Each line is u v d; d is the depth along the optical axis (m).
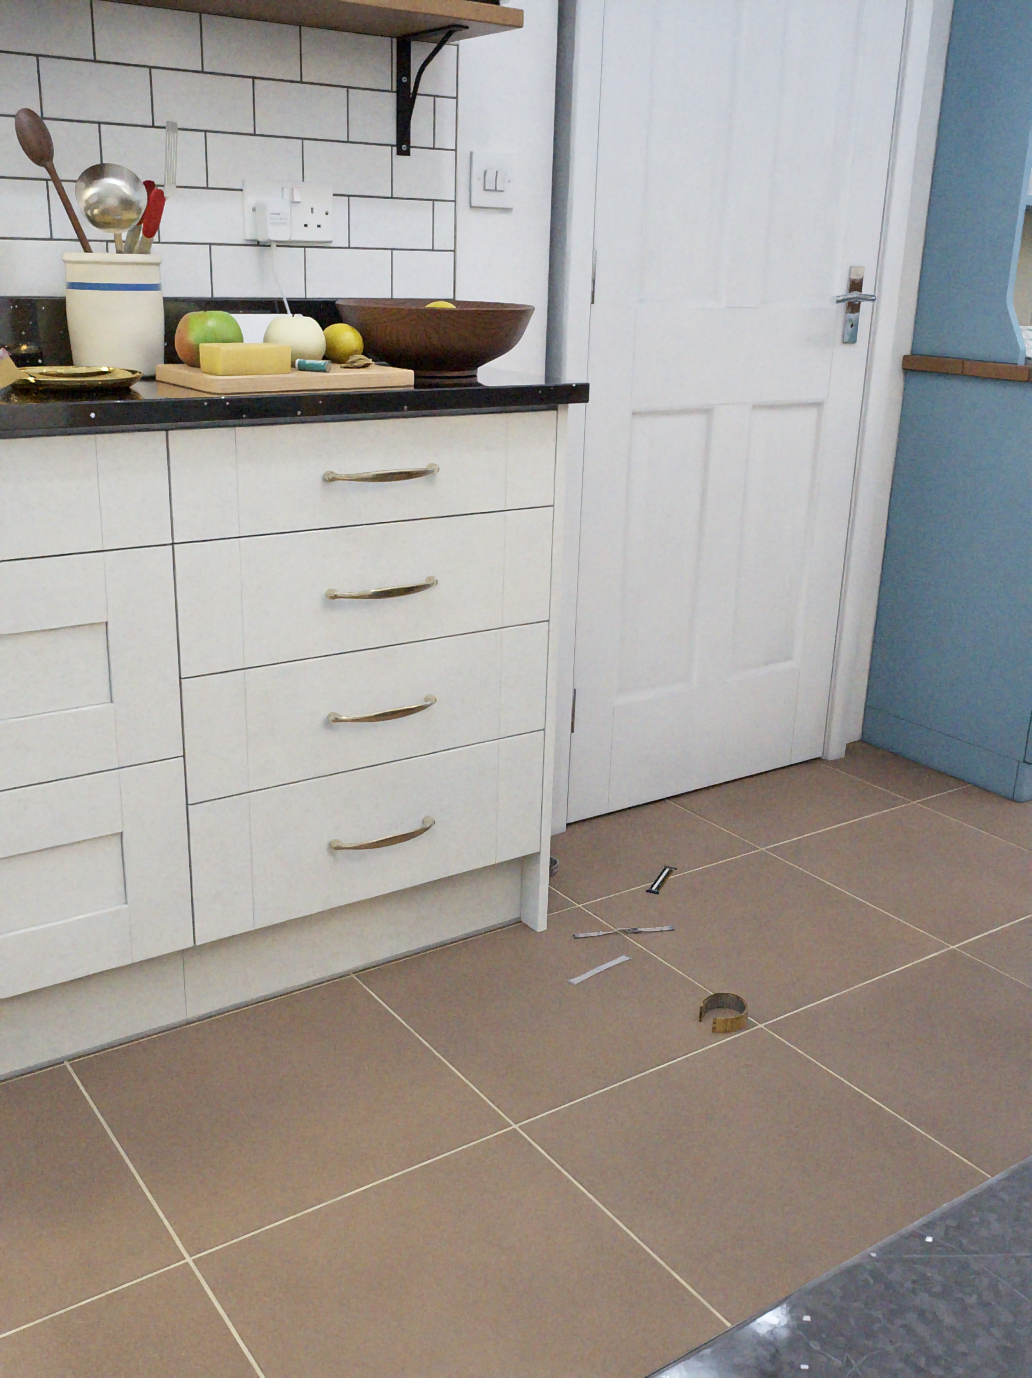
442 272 2.181
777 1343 0.232
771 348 2.600
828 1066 1.889
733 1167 1.674
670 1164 1.676
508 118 2.182
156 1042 1.899
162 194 1.736
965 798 2.851
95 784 1.708
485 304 2.099
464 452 1.885
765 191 2.480
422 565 1.898
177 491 1.660
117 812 1.736
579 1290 1.468
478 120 2.152
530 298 2.304
